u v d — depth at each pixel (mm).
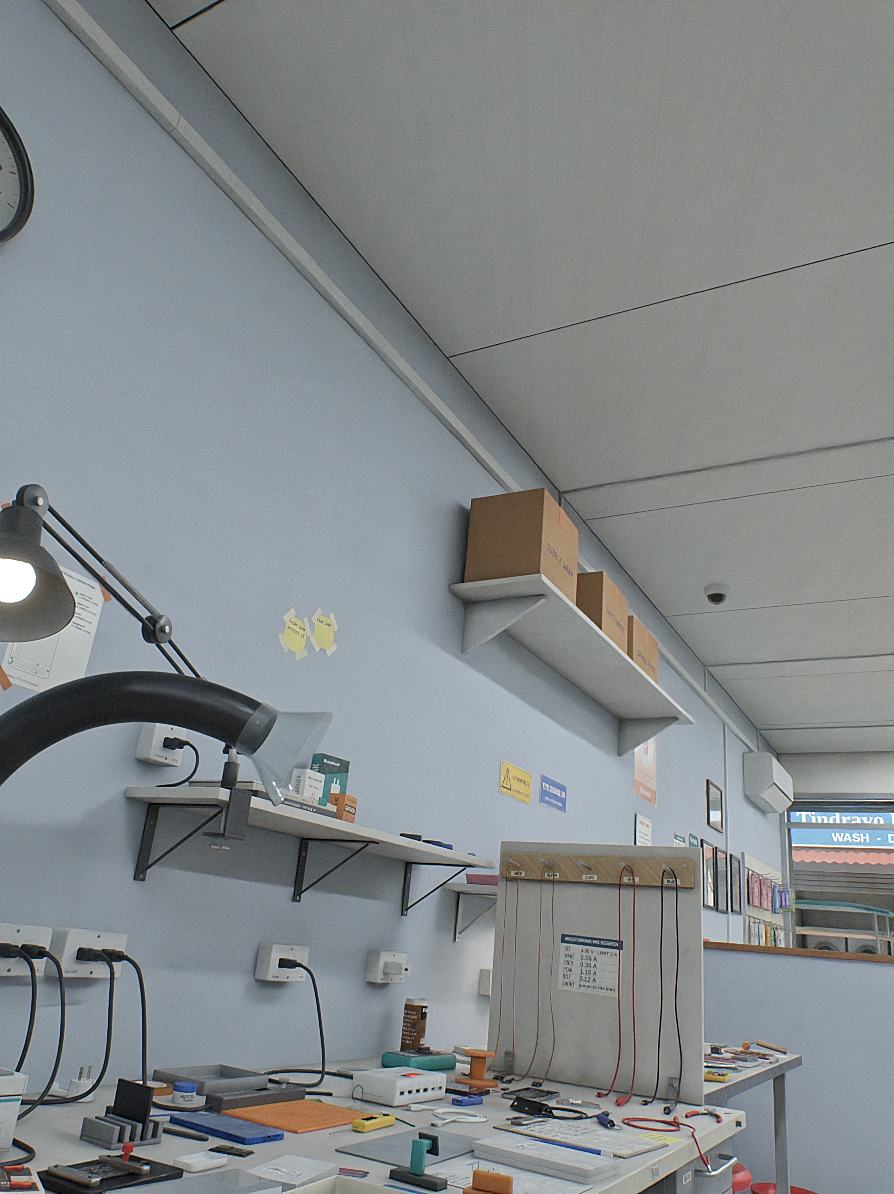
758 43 1730
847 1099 3534
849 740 6790
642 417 2984
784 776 6410
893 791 6872
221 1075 1600
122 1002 1474
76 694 1088
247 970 1739
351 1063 1933
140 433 1641
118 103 1673
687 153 1987
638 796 4017
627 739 3830
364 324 2324
